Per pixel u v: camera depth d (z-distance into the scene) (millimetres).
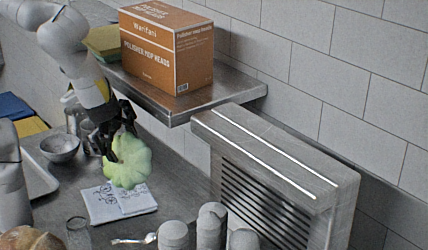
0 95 2799
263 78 1177
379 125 953
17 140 1304
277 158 859
